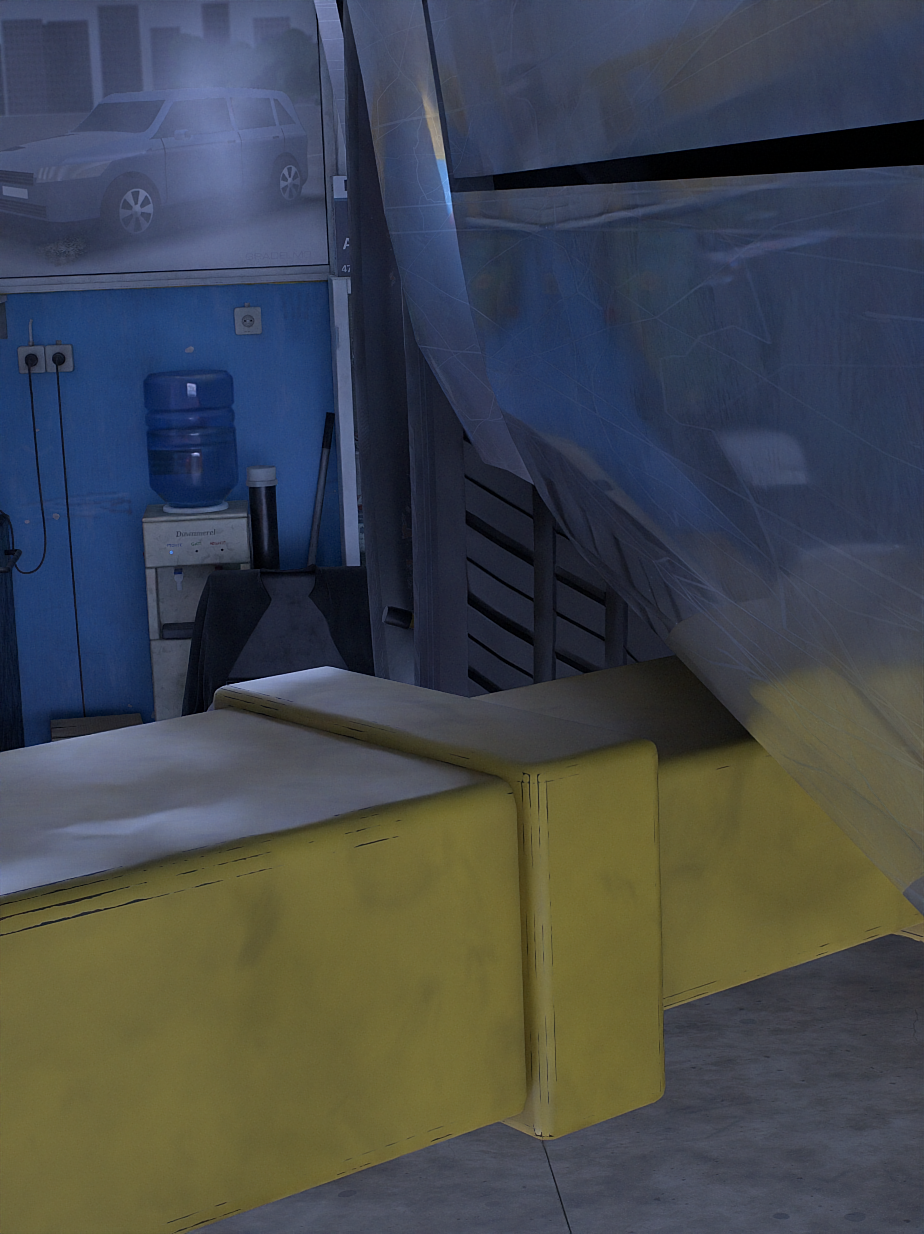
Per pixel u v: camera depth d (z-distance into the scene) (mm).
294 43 7088
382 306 1288
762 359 305
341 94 1416
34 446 7257
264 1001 479
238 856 472
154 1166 466
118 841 478
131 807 505
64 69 7042
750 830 581
